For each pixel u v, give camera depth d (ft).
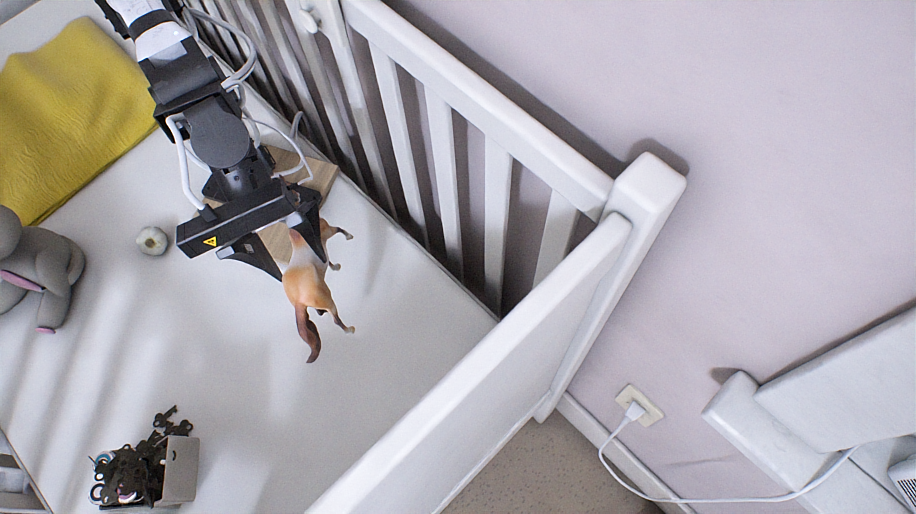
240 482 2.800
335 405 2.931
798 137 1.294
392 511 2.051
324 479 2.793
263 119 3.650
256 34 3.309
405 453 1.389
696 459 3.168
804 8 1.089
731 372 2.236
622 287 2.081
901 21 0.978
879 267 1.367
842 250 1.418
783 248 1.568
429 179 3.316
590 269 1.560
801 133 1.281
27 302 3.213
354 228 3.323
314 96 3.899
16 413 2.968
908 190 1.179
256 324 3.116
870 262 1.377
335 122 3.326
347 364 3.012
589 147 1.930
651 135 1.660
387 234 3.300
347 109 3.562
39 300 3.216
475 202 3.029
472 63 2.118
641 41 1.449
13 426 2.942
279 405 2.941
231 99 2.163
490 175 2.245
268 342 3.074
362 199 3.403
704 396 2.559
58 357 3.080
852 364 1.567
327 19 2.185
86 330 3.136
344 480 1.363
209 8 3.700
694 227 1.799
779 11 1.130
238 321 3.126
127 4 2.296
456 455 2.326
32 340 3.123
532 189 2.445
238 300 3.174
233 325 3.118
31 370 3.057
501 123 1.855
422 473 1.957
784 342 1.851
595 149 1.912
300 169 3.429
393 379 2.973
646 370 2.848
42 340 3.122
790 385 1.863
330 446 2.853
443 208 2.934
